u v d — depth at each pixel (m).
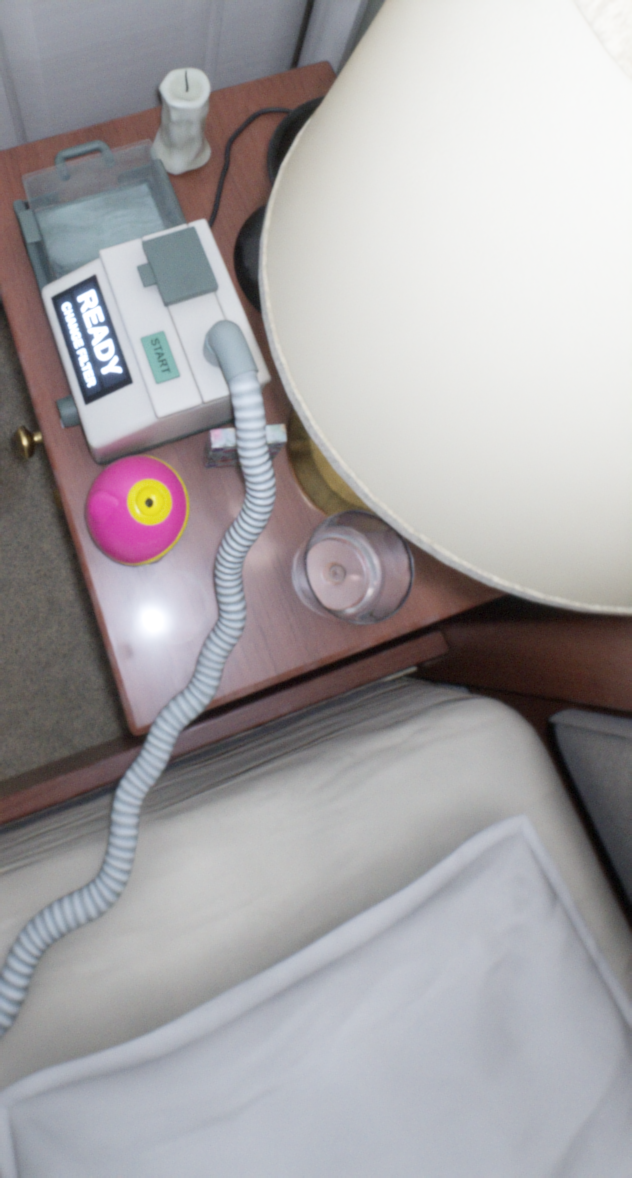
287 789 0.650
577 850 0.621
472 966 0.502
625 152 0.173
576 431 0.232
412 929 0.528
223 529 0.704
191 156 0.812
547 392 0.230
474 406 0.258
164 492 0.633
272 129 0.857
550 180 0.194
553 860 0.611
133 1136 0.476
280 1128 0.464
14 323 0.774
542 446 0.247
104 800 0.816
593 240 0.190
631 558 0.274
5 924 0.605
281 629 0.674
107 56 0.944
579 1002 0.497
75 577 1.292
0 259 0.799
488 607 0.913
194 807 0.664
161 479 0.639
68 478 0.720
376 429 0.313
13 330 0.773
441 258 0.240
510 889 0.542
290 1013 0.504
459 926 0.520
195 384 0.626
